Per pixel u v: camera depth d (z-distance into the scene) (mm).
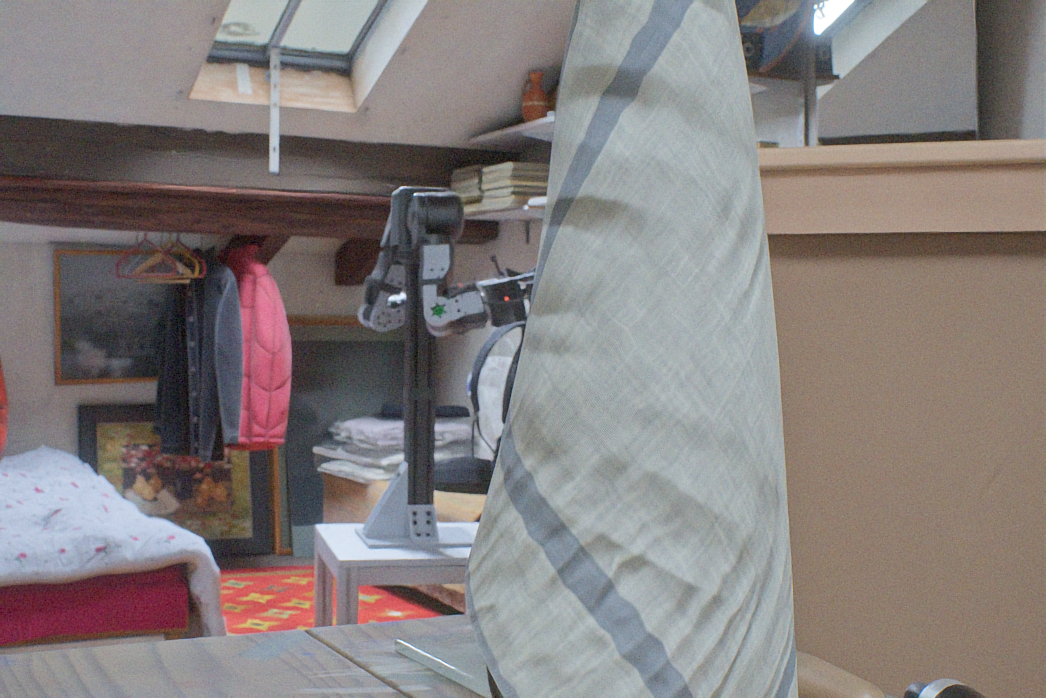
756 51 3483
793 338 1081
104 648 798
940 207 1023
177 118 4385
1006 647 1029
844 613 1070
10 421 5006
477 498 4277
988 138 2995
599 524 465
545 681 460
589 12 516
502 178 4479
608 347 475
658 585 462
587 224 491
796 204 1060
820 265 1073
